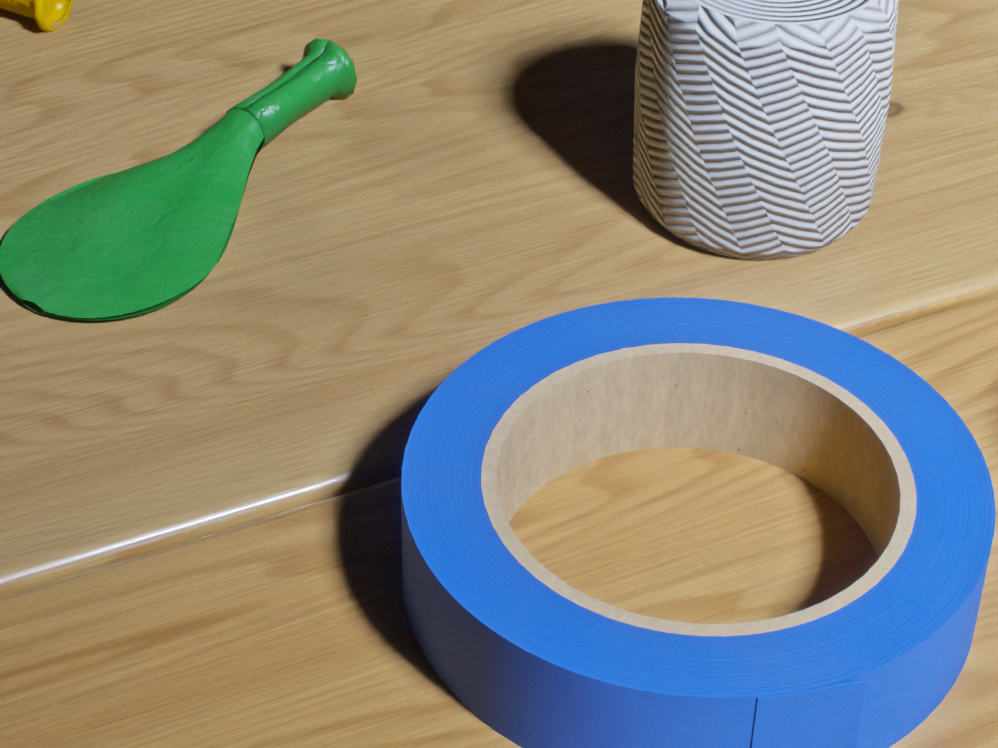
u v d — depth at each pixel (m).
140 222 0.576
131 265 0.564
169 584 0.493
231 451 0.523
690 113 0.556
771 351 0.513
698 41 0.545
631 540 0.506
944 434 0.495
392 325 0.556
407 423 0.531
